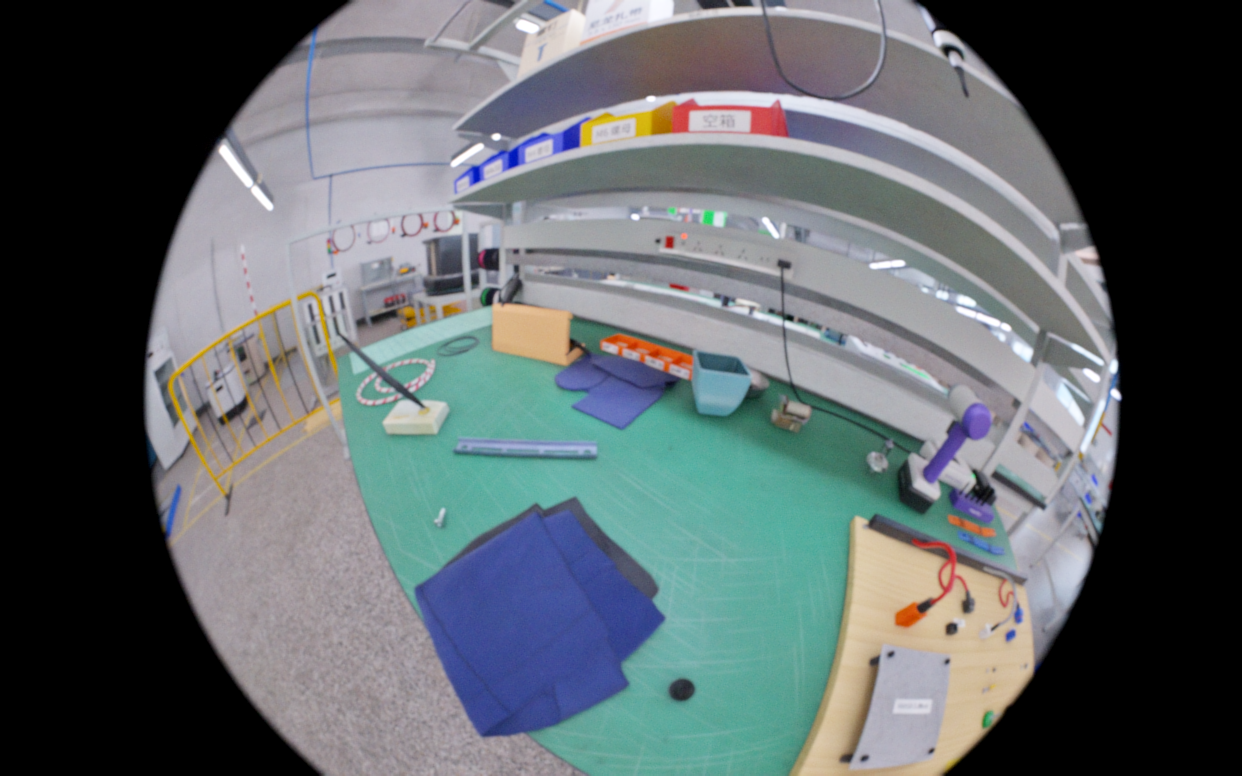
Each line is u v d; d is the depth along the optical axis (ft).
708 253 1.707
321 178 4.668
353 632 1.306
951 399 0.763
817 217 1.579
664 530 0.884
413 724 0.752
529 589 0.569
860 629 0.455
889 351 1.331
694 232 1.776
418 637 1.698
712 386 1.369
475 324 2.614
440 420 1.198
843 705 0.261
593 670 0.435
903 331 1.458
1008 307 0.630
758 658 0.488
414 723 0.769
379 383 1.474
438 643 0.381
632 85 1.231
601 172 1.525
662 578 0.728
